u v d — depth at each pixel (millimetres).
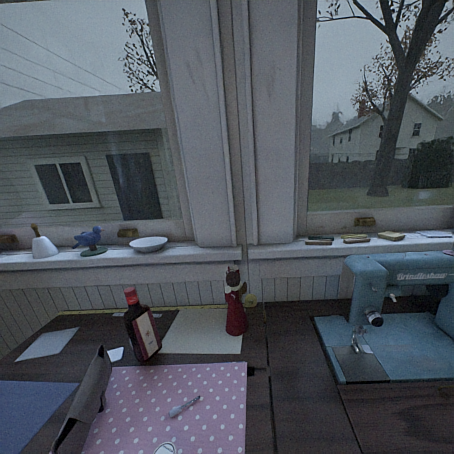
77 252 623
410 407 350
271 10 422
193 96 475
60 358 480
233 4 432
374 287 357
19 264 580
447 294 471
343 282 424
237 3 432
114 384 413
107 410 368
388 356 438
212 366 440
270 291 689
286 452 303
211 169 532
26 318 729
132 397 387
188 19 427
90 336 541
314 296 696
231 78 478
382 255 423
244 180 560
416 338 478
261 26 431
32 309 715
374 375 401
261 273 645
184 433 330
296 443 312
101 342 520
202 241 604
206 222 583
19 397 399
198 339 512
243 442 316
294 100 478
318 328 524
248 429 332
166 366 445
